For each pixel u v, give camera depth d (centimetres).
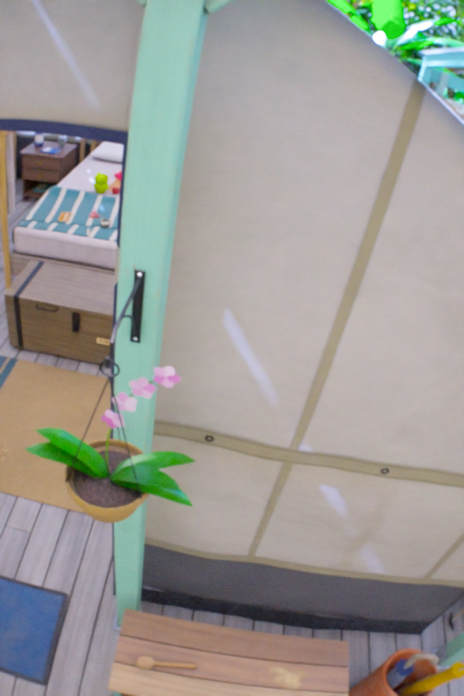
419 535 182.1
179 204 109.8
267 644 183.1
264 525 183.7
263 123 98.4
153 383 121.7
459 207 104.9
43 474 273.2
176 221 112.3
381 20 616.4
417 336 127.2
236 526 184.5
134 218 93.3
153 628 180.0
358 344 129.9
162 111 80.5
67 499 264.9
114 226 380.1
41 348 340.2
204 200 109.3
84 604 223.6
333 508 174.9
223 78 93.0
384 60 87.3
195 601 228.1
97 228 374.2
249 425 151.8
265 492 170.6
